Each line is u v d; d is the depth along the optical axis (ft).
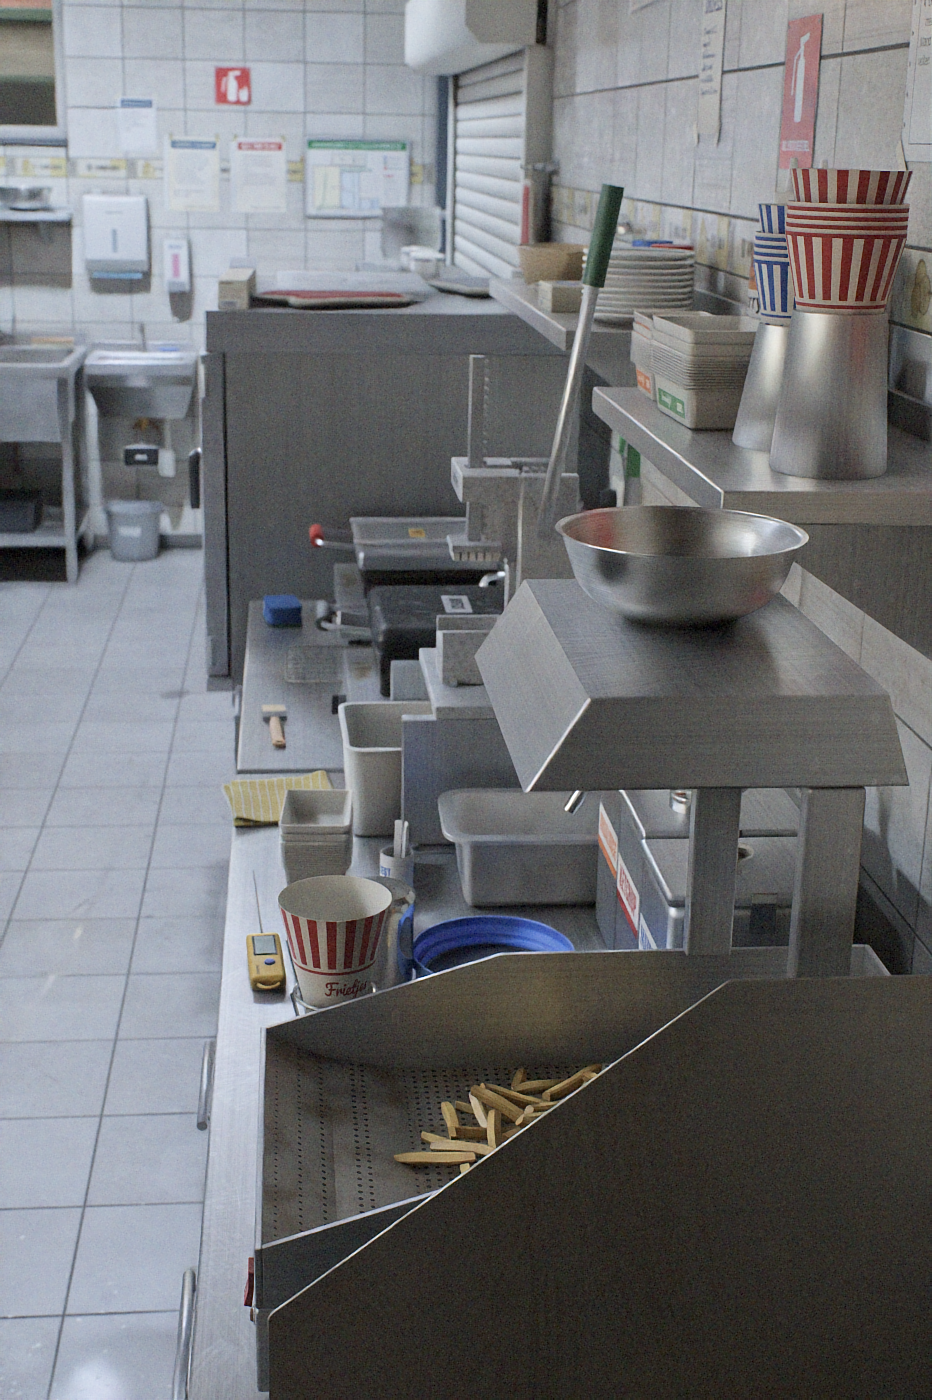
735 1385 4.107
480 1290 3.967
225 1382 4.317
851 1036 3.866
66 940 13.525
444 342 11.359
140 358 25.215
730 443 5.710
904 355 6.137
